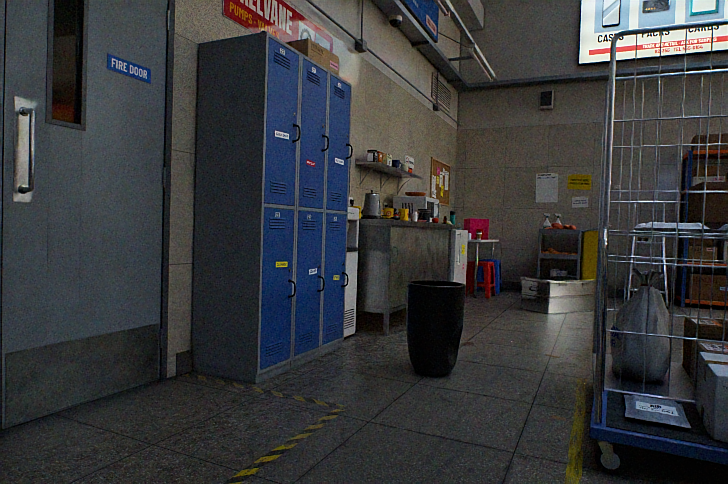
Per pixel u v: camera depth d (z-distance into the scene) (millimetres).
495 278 6710
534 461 1764
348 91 3286
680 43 6247
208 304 2649
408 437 1938
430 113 6361
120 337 2309
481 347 3508
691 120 6262
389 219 3748
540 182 7057
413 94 5757
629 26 6491
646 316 2188
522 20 7129
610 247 6685
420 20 5693
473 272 6561
